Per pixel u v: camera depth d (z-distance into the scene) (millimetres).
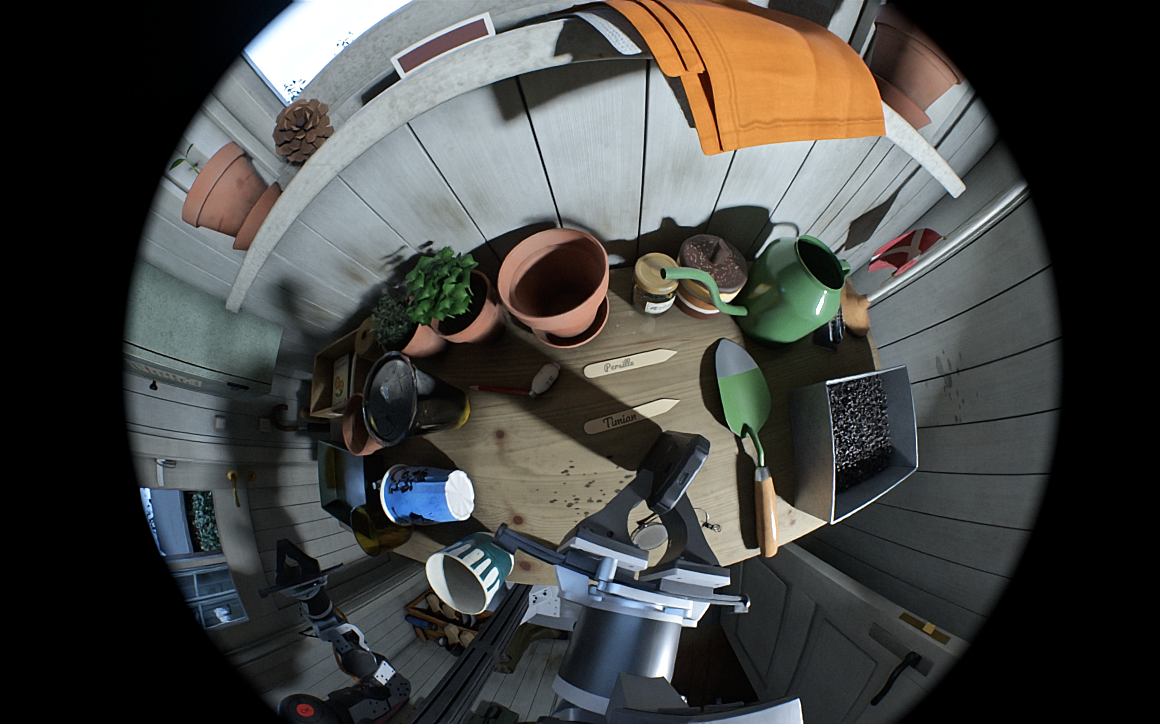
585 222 248
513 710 300
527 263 242
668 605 77
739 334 283
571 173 180
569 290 304
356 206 135
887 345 269
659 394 277
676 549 121
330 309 266
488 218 216
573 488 260
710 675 609
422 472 224
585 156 163
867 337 253
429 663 447
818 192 167
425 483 211
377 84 54
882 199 130
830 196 166
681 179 190
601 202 220
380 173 118
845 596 179
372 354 261
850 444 207
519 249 224
